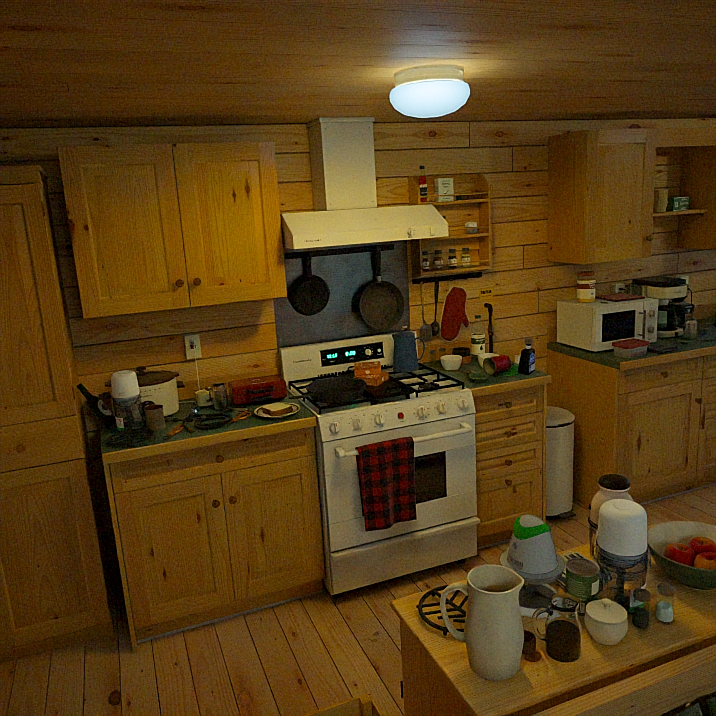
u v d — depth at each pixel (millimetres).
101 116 2574
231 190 2778
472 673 1358
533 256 3778
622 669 1358
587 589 1493
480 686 1321
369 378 3116
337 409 2920
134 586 2689
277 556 2903
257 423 2757
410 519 2925
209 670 2613
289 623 2878
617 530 1471
